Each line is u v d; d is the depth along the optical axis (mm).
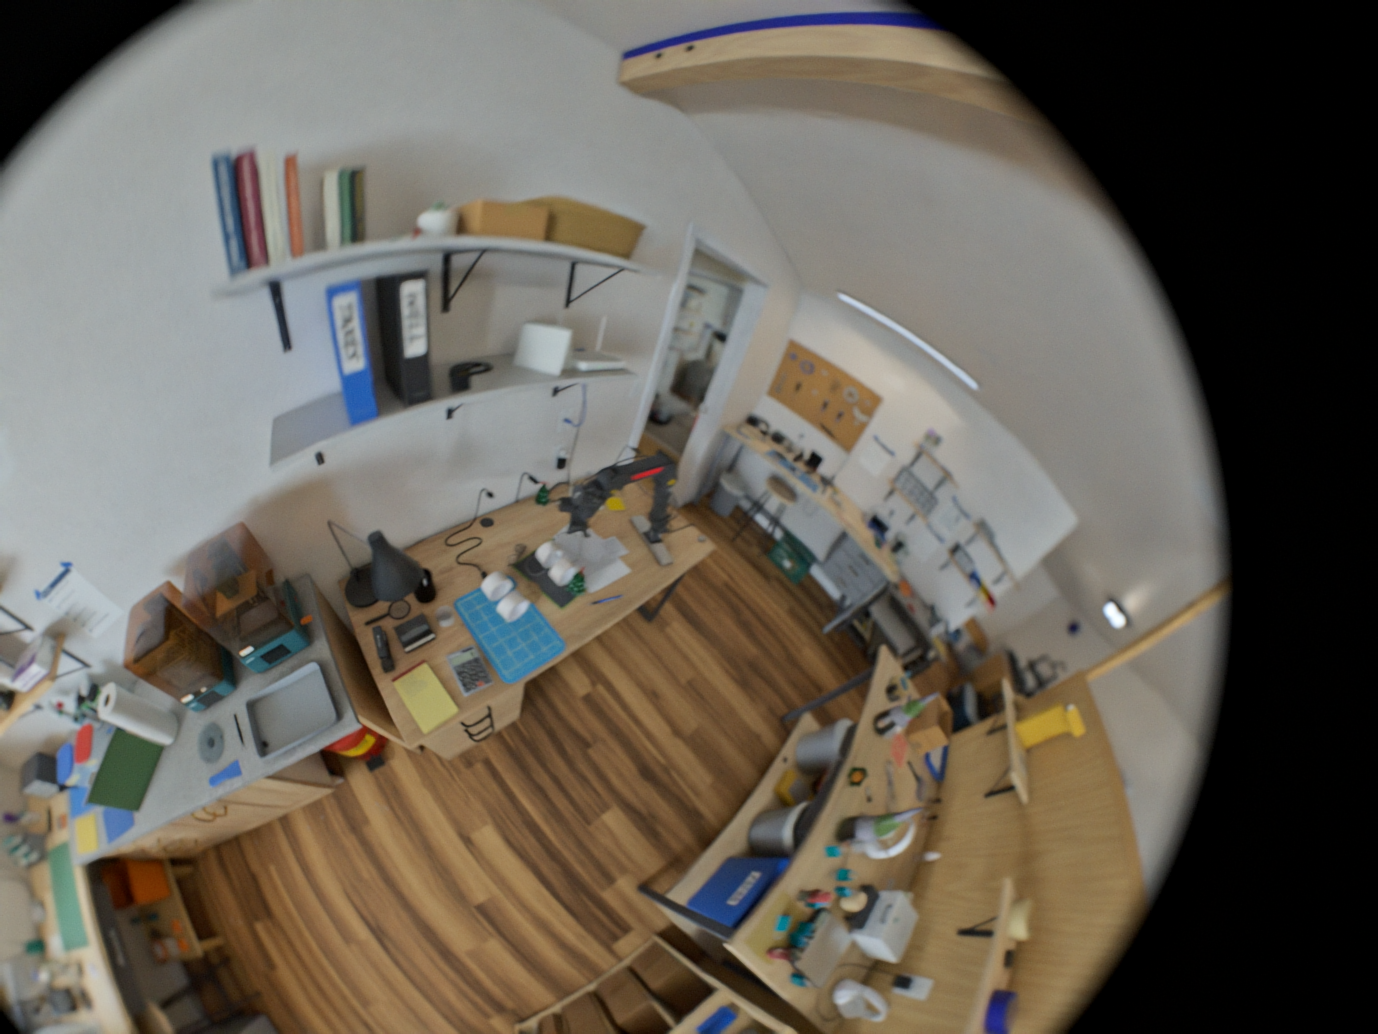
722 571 2384
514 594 1051
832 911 391
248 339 397
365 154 204
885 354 1095
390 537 1167
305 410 600
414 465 1012
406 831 1188
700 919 624
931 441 1091
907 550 1547
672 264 843
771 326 1497
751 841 1062
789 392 1958
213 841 715
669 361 4078
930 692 1807
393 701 892
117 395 215
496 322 777
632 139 338
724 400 1891
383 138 187
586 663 1833
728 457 2755
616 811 1358
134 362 210
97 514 294
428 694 915
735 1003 351
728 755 1546
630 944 907
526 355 775
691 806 1373
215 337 333
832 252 651
